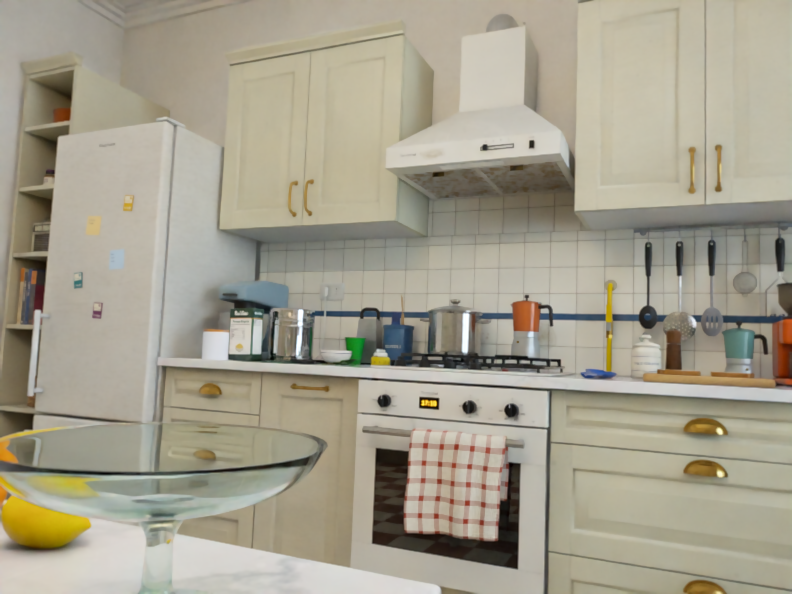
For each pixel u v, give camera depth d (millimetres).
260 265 2967
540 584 1741
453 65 2675
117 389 2396
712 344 2176
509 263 2489
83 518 624
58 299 2570
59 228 2607
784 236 2120
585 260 2373
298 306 2862
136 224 2436
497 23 2424
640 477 1711
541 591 1738
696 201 1942
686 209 2001
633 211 2056
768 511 1580
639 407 1721
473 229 2562
